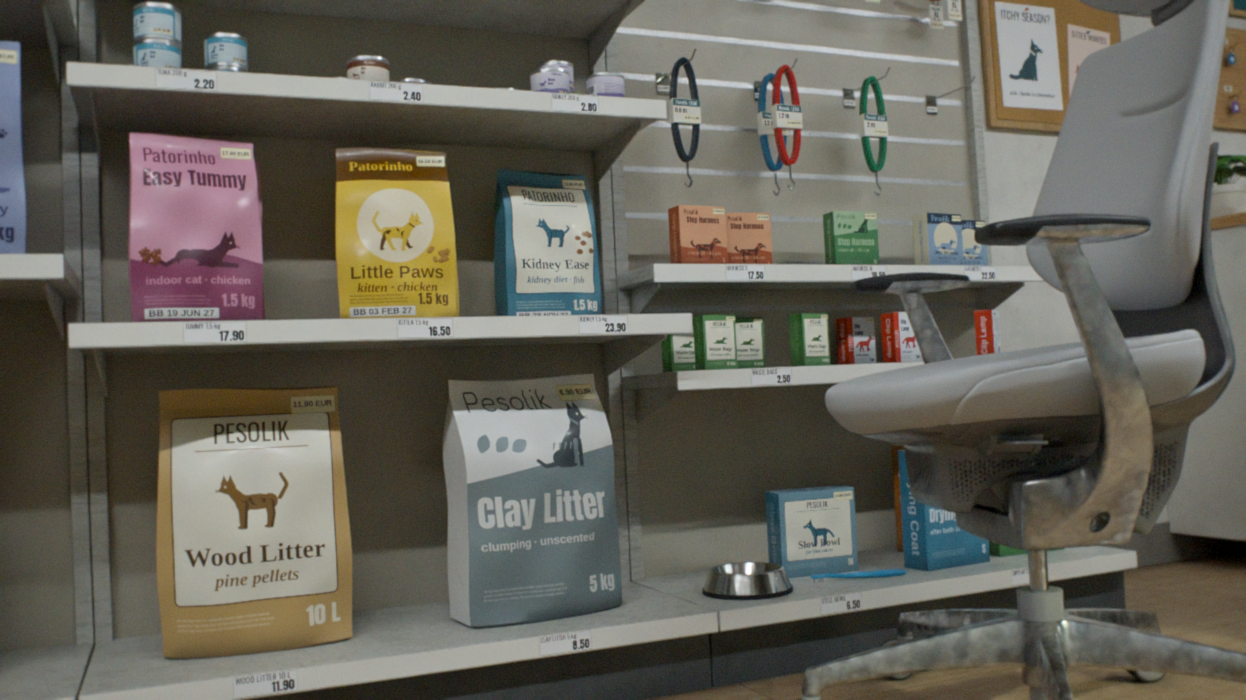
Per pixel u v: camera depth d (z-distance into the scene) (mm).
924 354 1871
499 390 1916
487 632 1774
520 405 1911
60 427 1835
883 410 1422
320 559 1728
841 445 2451
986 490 1514
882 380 1684
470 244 2138
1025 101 2729
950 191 2616
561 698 1776
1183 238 1402
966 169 2639
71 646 1797
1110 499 1378
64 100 1844
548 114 1939
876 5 2561
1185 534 2891
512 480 1833
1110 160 1711
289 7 1992
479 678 1724
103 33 1896
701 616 1843
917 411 1380
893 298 2531
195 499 1670
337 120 1906
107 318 1874
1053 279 1754
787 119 2304
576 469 1897
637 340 2056
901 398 1388
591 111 1925
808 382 2093
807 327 2196
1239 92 3061
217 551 1675
